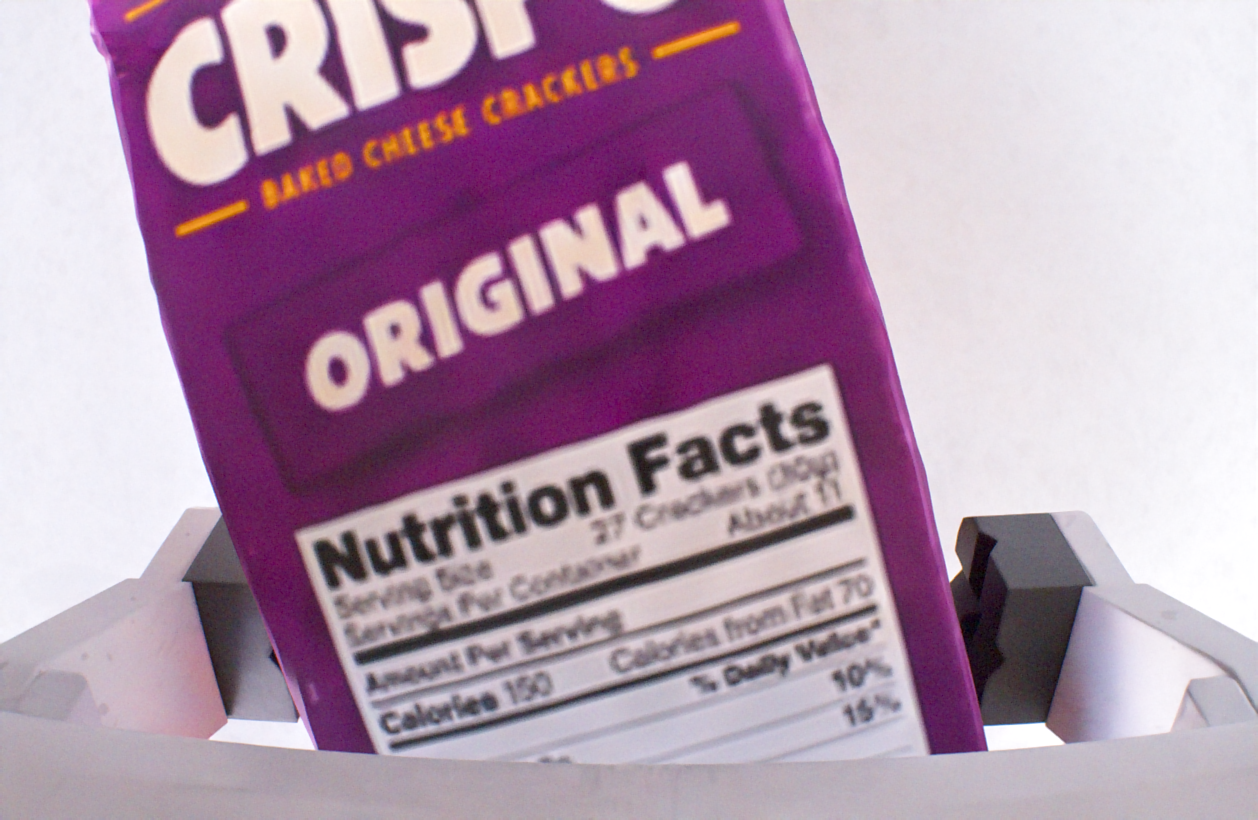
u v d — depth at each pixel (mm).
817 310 88
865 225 245
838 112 242
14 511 259
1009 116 241
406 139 89
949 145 242
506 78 88
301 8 88
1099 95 239
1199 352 246
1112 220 243
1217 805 58
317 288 89
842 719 92
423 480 90
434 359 89
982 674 104
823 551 90
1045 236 244
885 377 89
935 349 248
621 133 88
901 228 245
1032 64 239
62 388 254
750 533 90
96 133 246
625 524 90
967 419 249
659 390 89
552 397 89
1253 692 79
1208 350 246
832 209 87
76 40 244
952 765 65
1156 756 64
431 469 90
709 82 87
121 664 91
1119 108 239
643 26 87
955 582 117
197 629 99
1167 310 245
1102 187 242
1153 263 244
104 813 58
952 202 244
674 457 89
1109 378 247
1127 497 250
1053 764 64
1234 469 249
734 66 86
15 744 62
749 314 88
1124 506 251
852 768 65
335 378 89
